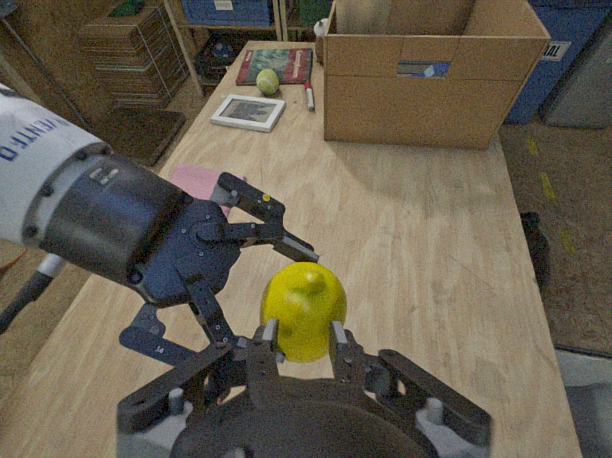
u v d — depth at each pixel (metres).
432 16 0.872
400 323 0.460
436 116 0.620
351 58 0.551
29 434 0.403
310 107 0.785
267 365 0.120
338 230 0.567
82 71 2.176
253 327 0.469
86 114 2.253
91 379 0.439
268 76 0.798
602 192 1.677
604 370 0.764
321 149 0.704
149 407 0.099
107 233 0.156
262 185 0.647
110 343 0.468
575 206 1.632
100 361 0.453
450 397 0.112
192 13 1.957
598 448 0.846
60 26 1.983
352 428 0.059
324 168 0.667
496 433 0.375
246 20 1.919
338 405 0.065
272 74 0.803
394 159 0.670
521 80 0.534
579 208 1.623
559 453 0.360
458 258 0.519
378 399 0.145
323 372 0.426
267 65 0.929
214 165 0.693
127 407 0.098
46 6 1.884
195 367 0.125
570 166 1.804
